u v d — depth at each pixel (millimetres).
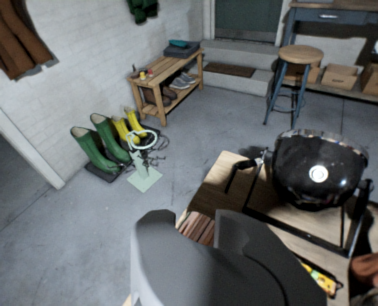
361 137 1593
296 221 377
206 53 2443
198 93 2298
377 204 383
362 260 294
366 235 345
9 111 1073
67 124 1397
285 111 1922
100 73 1494
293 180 325
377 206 380
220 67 2319
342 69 1862
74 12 1195
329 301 286
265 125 1802
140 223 116
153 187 1433
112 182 1497
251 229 110
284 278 71
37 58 1047
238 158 503
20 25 935
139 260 79
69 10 1167
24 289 1025
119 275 1046
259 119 1869
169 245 91
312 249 339
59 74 1242
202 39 2609
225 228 135
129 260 1097
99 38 1394
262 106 2012
